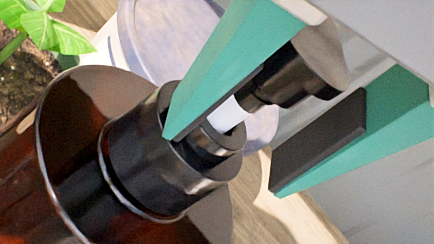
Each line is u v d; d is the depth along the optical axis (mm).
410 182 754
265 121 435
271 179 170
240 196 507
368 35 96
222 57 136
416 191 756
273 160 174
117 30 384
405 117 140
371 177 767
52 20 276
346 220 802
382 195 772
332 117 159
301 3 119
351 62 718
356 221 798
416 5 91
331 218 807
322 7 94
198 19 440
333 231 576
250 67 137
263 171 547
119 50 386
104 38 402
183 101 151
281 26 127
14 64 296
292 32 128
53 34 260
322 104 749
